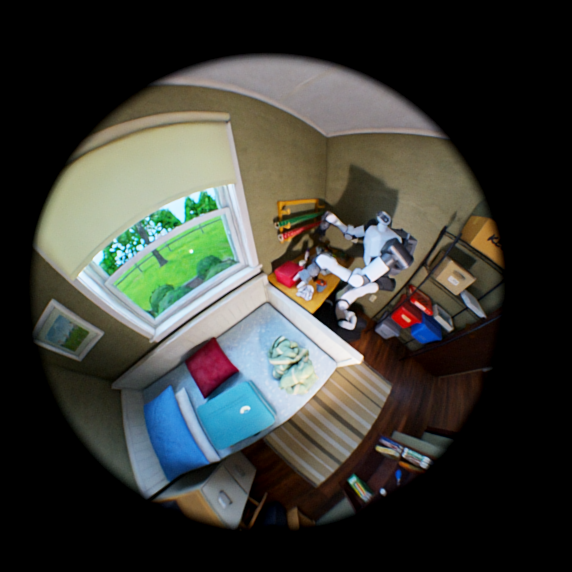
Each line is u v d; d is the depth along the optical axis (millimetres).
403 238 304
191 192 332
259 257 901
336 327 1202
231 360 804
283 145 384
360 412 580
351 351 530
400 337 922
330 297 1706
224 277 848
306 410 766
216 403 471
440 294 352
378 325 1045
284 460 391
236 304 921
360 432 421
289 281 881
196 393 606
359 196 672
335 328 1196
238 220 625
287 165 512
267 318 1036
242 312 1034
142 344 507
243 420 401
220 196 513
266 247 887
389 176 331
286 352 683
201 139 180
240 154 335
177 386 626
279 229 853
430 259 377
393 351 889
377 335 1119
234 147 285
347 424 538
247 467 315
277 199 669
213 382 613
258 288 997
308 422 667
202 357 718
